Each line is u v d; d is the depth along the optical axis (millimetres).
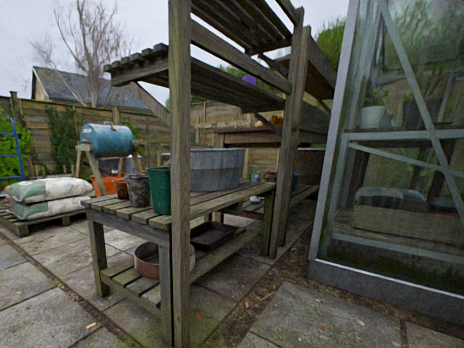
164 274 788
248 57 853
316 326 958
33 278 1327
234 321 995
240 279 1299
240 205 1094
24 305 1098
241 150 1252
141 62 664
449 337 894
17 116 3632
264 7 955
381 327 948
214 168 1164
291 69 1231
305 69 1402
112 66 708
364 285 1140
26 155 3776
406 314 1025
